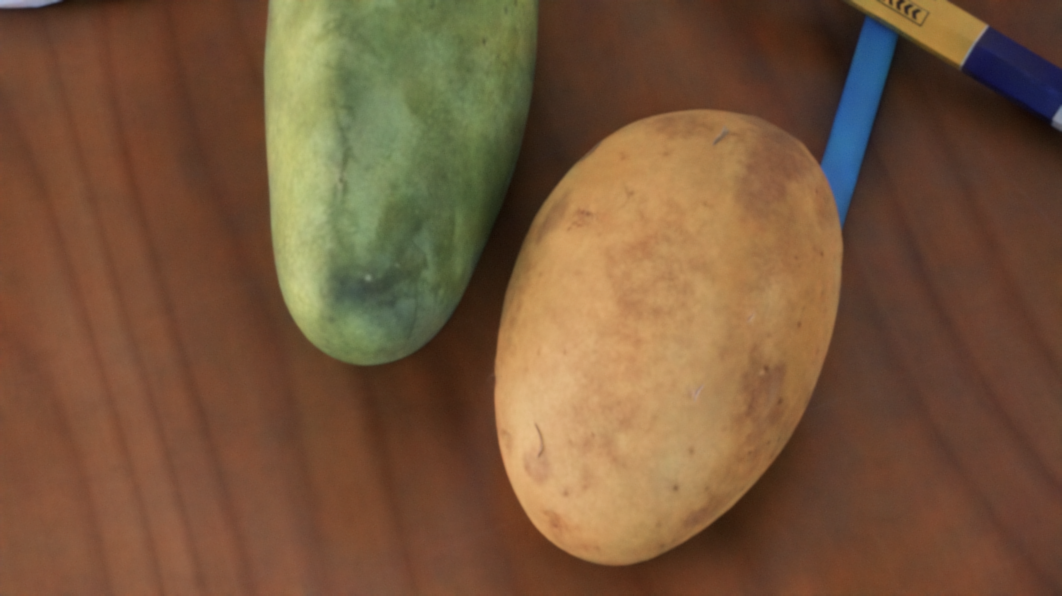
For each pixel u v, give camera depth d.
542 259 0.445
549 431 0.435
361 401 0.483
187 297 0.498
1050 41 0.542
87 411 0.481
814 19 0.545
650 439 0.428
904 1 0.523
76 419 0.480
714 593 0.457
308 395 0.484
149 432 0.478
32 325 0.493
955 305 0.498
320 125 0.447
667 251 0.430
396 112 0.449
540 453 0.437
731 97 0.531
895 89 0.533
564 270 0.438
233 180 0.516
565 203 0.448
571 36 0.542
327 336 0.438
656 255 0.430
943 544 0.464
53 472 0.472
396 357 0.450
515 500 0.469
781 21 0.545
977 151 0.523
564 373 0.433
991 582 0.459
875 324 0.495
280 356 0.489
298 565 0.460
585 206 0.443
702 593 0.457
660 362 0.426
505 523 0.466
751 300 0.430
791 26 0.544
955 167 0.520
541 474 0.437
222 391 0.484
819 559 0.462
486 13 0.470
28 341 0.491
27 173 0.517
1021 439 0.479
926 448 0.477
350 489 0.471
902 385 0.486
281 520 0.466
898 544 0.464
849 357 0.490
